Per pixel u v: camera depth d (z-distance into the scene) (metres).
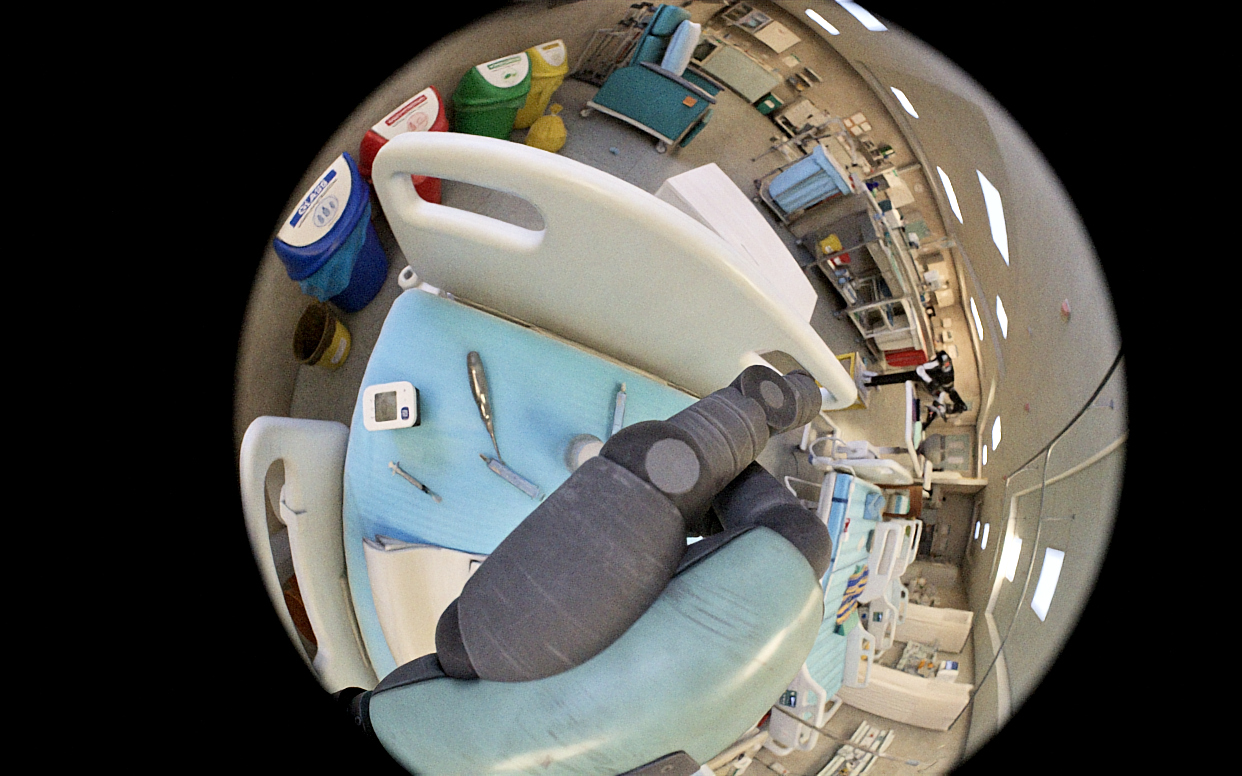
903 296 1.949
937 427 7.664
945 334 5.692
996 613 1.080
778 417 0.077
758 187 2.069
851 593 1.374
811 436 2.164
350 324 0.492
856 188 1.516
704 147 1.713
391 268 0.593
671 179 0.884
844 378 0.428
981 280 2.569
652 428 0.060
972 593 2.437
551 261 0.278
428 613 0.228
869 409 3.189
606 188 0.179
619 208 0.194
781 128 3.180
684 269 0.264
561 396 0.421
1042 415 0.901
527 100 0.611
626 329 0.431
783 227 2.248
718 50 1.453
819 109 2.429
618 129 1.223
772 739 0.819
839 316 2.591
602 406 0.461
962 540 5.452
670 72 0.699
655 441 0.056
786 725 0.773
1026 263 0.619
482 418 0.333
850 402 0.491
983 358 4.167
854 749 0.530
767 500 0.065
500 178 0.148
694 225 0.223
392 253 0.579
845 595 1.347
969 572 3.433
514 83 0.364
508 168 0.139
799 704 0.820
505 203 0.886
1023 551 1.005
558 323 0.451
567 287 0.333
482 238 0.234
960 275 4.090
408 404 0.232
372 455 0.228
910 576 4.017
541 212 0.199
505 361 0.369
